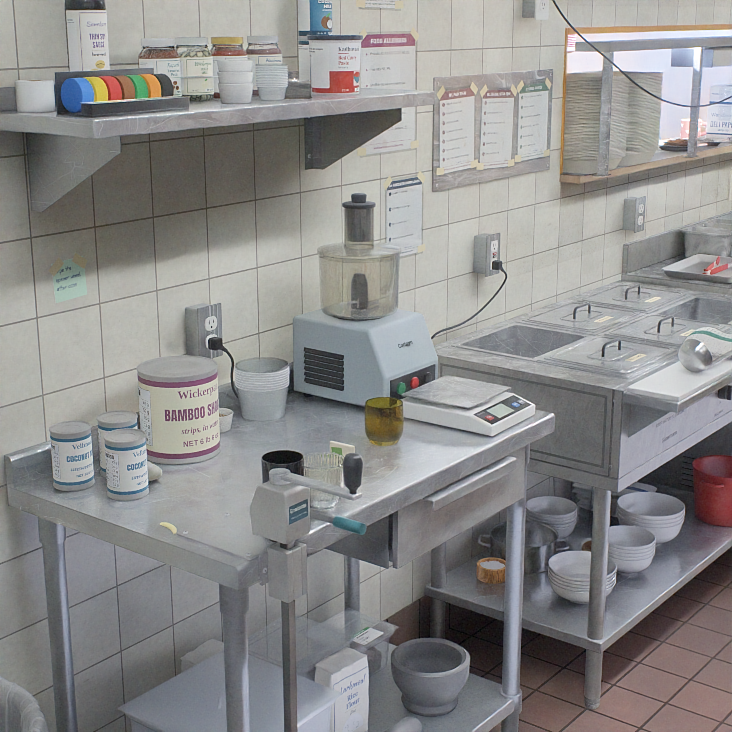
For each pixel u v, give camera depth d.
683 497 4.159
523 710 3.268
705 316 3.938
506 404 2.695
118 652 2.648
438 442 2.567
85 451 2.304
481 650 3.576
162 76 2.209
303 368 2.837
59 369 2.399
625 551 3.520
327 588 3.200
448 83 3.244
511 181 3.578
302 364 2.836
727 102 4.668
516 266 3.677
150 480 2.349
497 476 2.566
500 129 3.472
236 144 2.677
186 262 2.618
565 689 3.369
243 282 2.765
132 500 2.266
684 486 4.248
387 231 3.149
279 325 2.884
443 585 3.508
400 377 2.738
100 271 2.439
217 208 2.663
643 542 3.629
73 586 2.518
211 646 2.741
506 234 3.604
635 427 3.031
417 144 3.188
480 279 3.533
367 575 3.332
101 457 2.372
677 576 3.577
